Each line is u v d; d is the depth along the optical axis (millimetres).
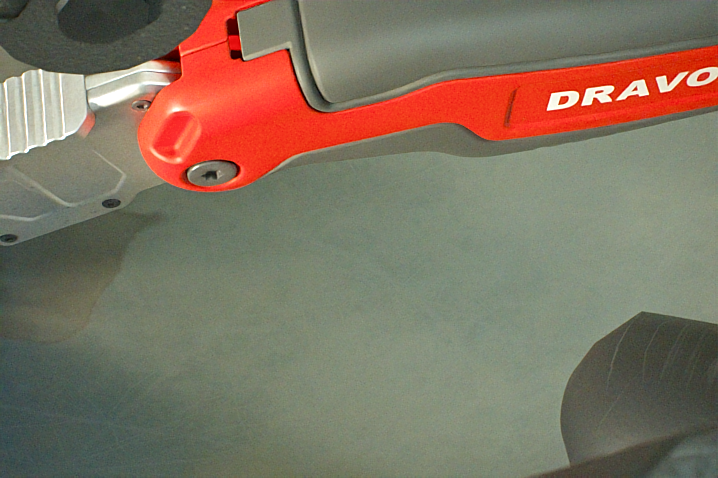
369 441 294
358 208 256
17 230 241
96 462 289
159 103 210
